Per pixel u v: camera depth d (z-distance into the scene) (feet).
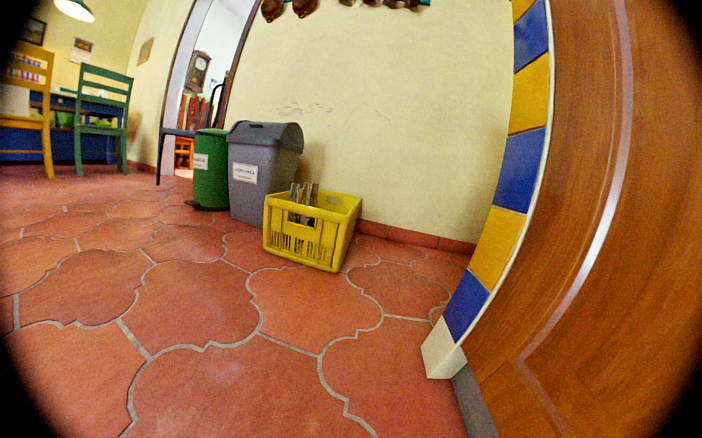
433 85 2.172
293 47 2.270
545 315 0.253
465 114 2.199
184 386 0.311
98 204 1.002
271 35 2.235
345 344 0.812
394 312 1.151
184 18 2.184
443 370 0.592
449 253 2.611
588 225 0.202
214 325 0.656
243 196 1.998
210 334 0.595
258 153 1.806
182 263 0.976
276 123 1.903
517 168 0.471
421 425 0.385
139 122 3.157
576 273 0.210
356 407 0.465
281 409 0.394
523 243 0.405
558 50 0.233
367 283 1.483
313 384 0.541
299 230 1.482
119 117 2.359
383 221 2.750
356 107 2.418
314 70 2.345
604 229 0.168
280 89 2.481
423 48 2.033
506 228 0.494
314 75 2.366
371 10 1.947
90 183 1.324
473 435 0.290
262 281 1.163
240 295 0.947
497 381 0.285
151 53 2.535
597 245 0.178
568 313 0.203
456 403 0.467
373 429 0.378
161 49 2.476
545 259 0.308
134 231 0.996
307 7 1.917
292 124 1.929
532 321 0.281
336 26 2.099
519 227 0.431
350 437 0.337
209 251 1.268
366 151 2.551
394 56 2.139
